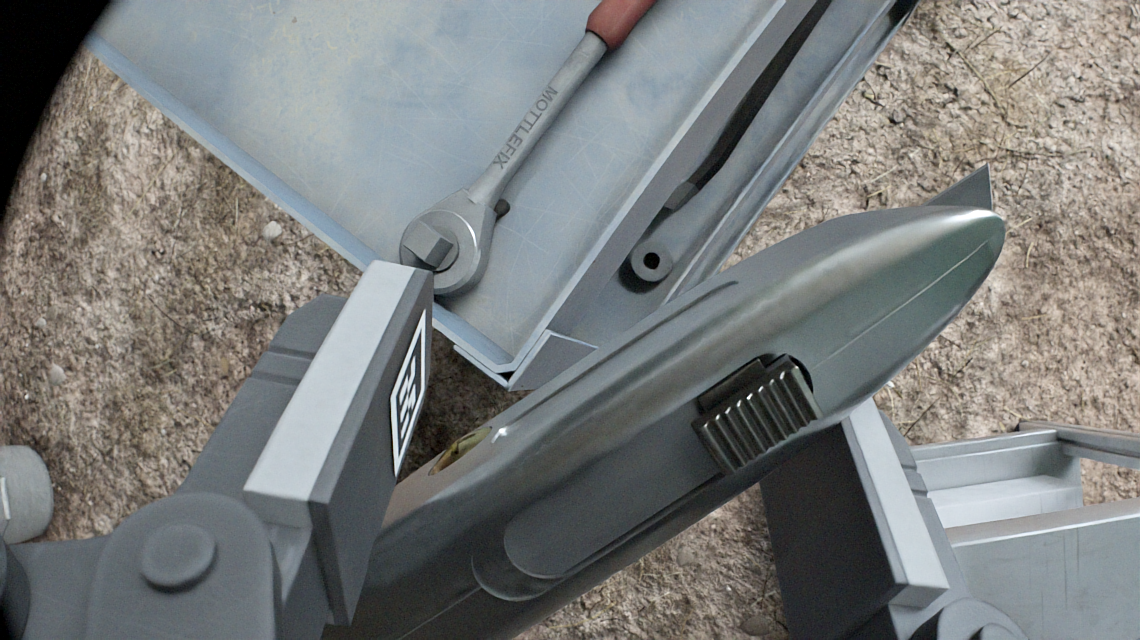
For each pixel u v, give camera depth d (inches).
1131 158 39.73
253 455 1.98
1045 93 39.77
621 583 43.51
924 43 39.98
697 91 10.81
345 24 11.01
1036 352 41.05
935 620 2.15
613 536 2.66
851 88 33.78
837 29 22.95
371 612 2.55
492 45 10.91
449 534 2.49
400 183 11.17
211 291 43.57
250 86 11.18
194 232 43.34
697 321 2.54
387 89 11.06
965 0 39.59
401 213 11.20
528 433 2.59
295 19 11.04
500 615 2.66
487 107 11.00
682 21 10.73
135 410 44.55
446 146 11.08
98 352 44.42
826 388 2.55
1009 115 40.02
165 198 43.28
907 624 2.32
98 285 44.05
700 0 10.68
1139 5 38.78
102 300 44.11
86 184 43.57
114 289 43.99
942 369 41.45
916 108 40.33
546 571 2.67
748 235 41.48
